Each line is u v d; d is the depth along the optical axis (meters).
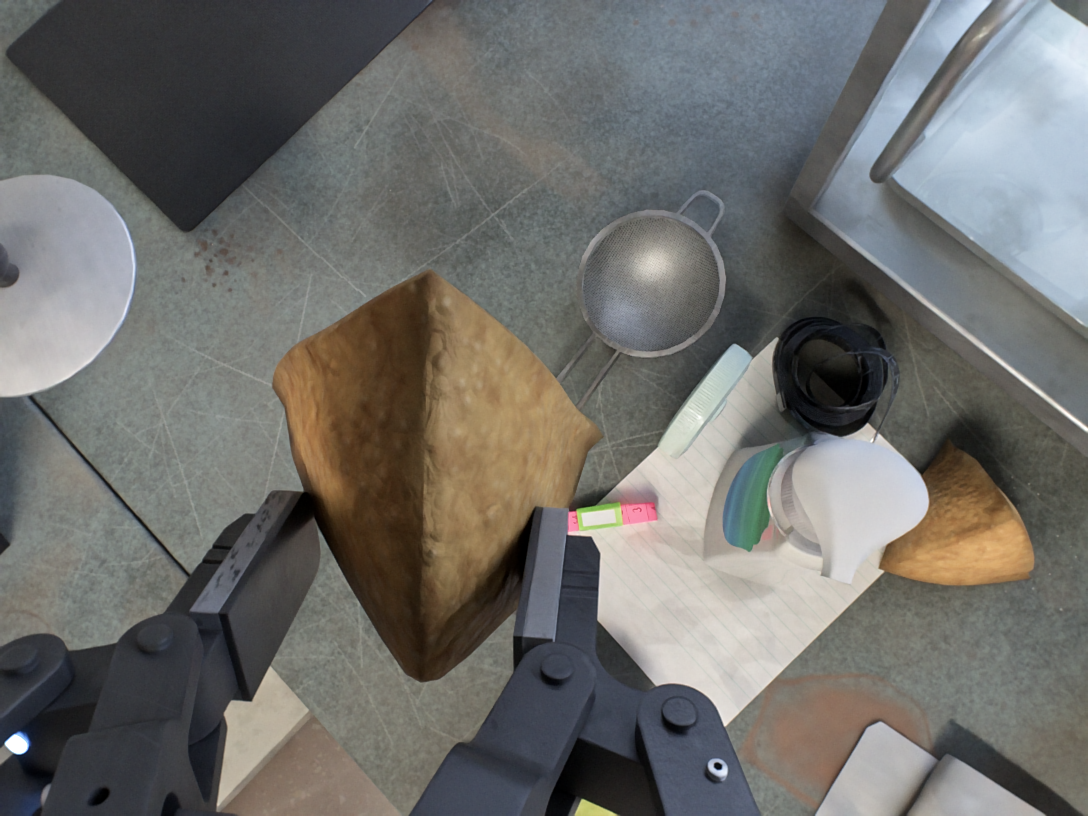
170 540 0.431
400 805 0.395
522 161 0.459
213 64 0.485
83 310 0.318
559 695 0.113
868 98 0.317
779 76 0.456
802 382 0.420
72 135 0.486
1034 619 0.389
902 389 0.416
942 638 0.390
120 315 0.320
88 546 0.434
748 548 0.324
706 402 0.357
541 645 0.121
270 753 1.173
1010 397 0.410
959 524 0.354
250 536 0.145
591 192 0.451
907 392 0.415
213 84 0.482
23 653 0.117
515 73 0.470
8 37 0.503
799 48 0.459
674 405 0.423
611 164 0.454
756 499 0.326
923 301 0.402
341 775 1.211
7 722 0.110
